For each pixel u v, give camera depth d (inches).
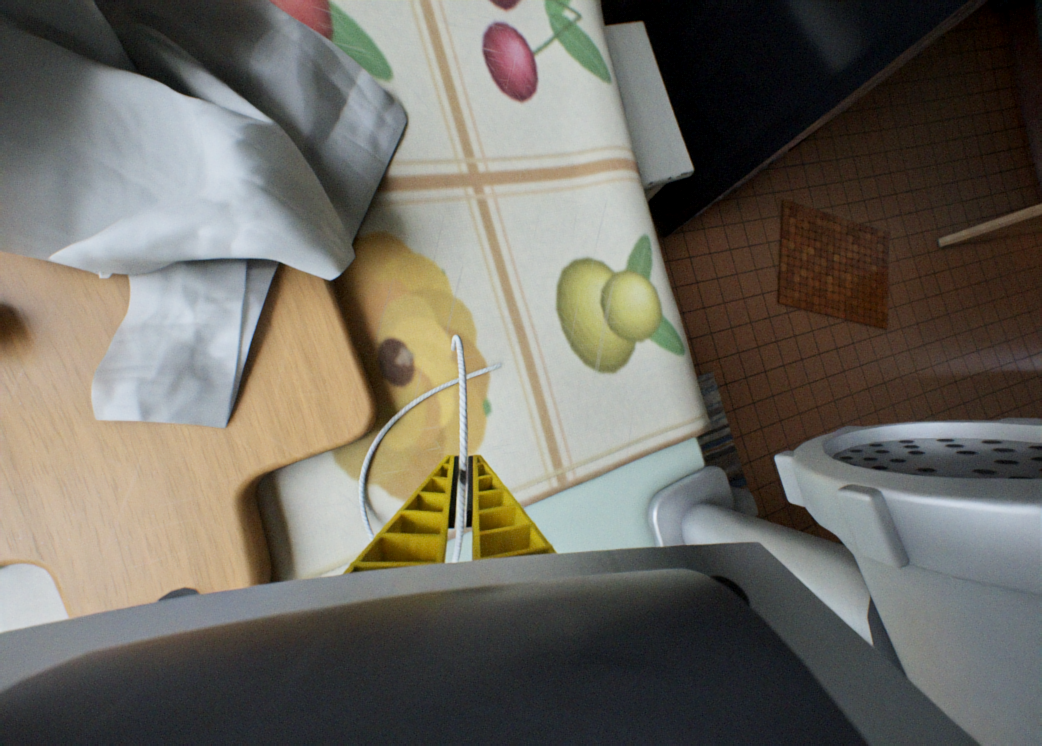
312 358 7.60
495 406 9.36
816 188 59.30
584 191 10.92
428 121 9.65
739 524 8.83
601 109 11.26
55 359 6.54
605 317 10.72
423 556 3.53
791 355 53.92
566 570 2.30
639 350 10.89
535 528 3.74
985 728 4.85
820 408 54.47
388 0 9.68
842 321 57.99
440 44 10.00
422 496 4.17
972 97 72.94
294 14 8.93
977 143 72.36
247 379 7.22
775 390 52.18
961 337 65.87
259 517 7.47
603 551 2.50
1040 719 4.45
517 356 9.71
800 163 58.72
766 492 49.53
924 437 6.16
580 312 10.47
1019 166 75.17
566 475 9.78
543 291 10.17
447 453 8.86
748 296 52.58
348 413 7.69
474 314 9.46
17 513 6.26
